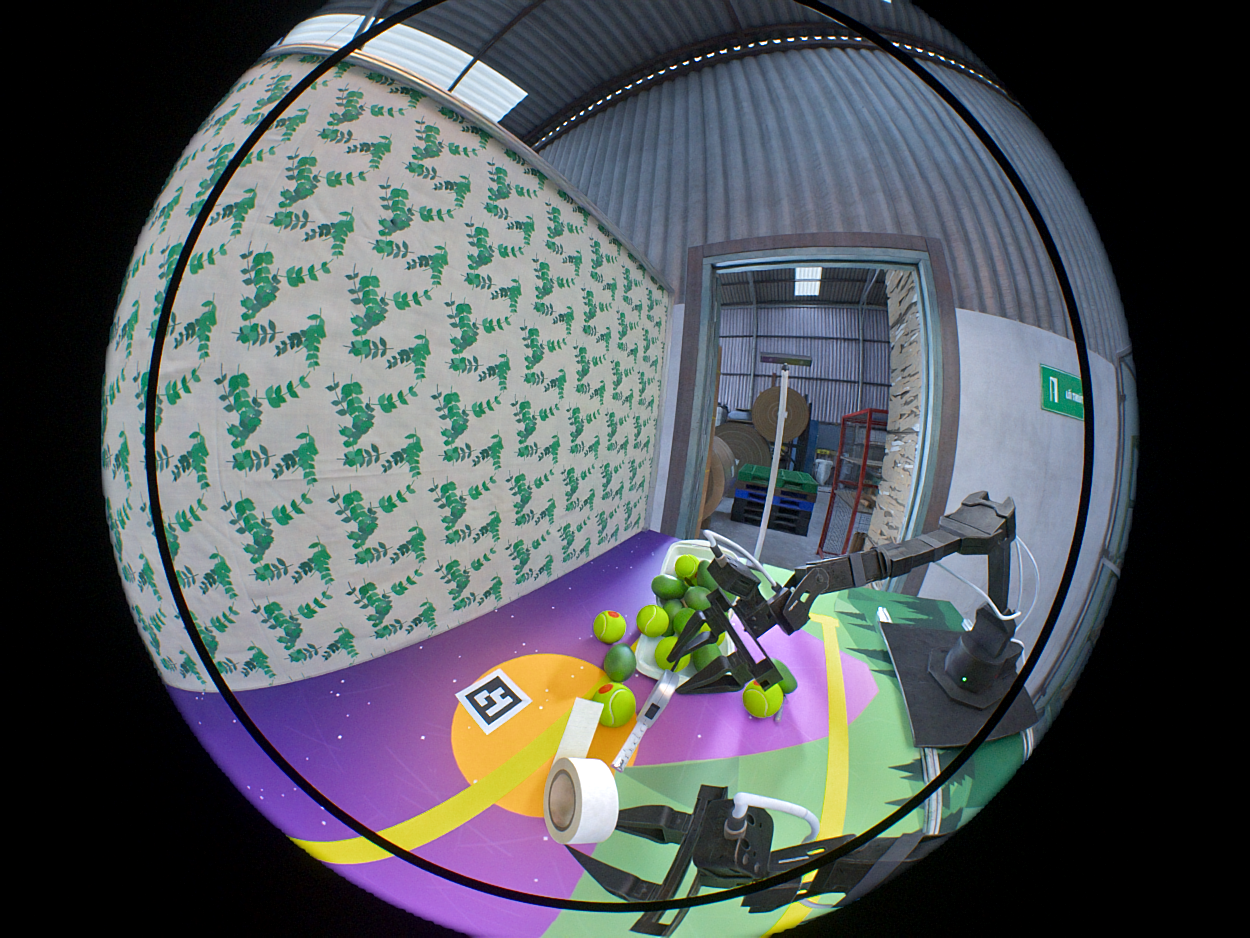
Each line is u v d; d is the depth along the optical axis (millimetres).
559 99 1533
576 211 540
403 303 302
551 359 562
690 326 1118
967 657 163
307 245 169
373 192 213
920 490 625
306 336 202
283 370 184
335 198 174
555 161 1848
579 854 60
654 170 1302
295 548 201
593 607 558
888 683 258
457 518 420
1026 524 312
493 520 485
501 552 505
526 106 1569
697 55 971
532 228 455
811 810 99
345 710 161
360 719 162
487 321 424
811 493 2914
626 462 881
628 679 365
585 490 718
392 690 234
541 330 527
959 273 508
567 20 656
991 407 446
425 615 363
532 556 578
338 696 174
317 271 192
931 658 243
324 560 234
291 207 130
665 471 1190
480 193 347
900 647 314
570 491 668
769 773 175
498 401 469
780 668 324
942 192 443
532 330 508
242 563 131
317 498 232
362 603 274
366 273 247
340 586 249
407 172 239
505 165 365
